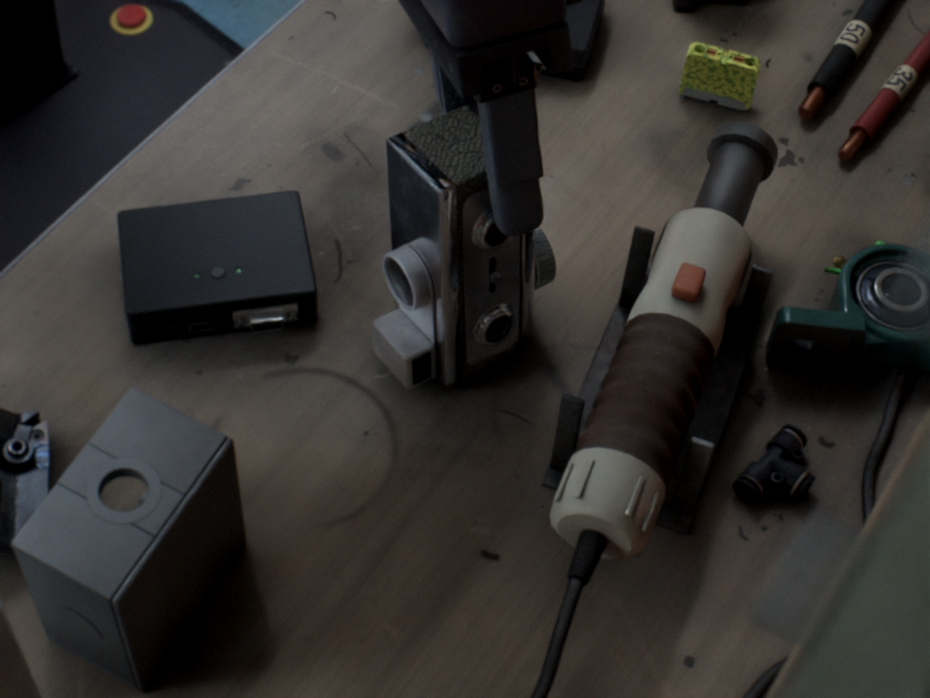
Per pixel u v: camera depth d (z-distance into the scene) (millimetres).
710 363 726
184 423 622
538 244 750
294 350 755
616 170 863
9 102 1623
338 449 722
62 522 583
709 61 882
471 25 603
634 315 721
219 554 653
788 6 973
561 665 666
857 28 945
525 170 664
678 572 705
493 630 673
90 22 1742
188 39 1745
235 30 2129
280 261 758
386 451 725
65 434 703
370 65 889
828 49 952
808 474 739
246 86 865
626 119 889
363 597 674
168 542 593
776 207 861
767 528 727
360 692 644
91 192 802
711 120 898
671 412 683
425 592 680
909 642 96
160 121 1659
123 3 1769
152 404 625
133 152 825
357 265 795
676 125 892
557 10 615
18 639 632
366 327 770
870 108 905
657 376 688
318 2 917
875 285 793
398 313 746
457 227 688
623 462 656
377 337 742
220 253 756
